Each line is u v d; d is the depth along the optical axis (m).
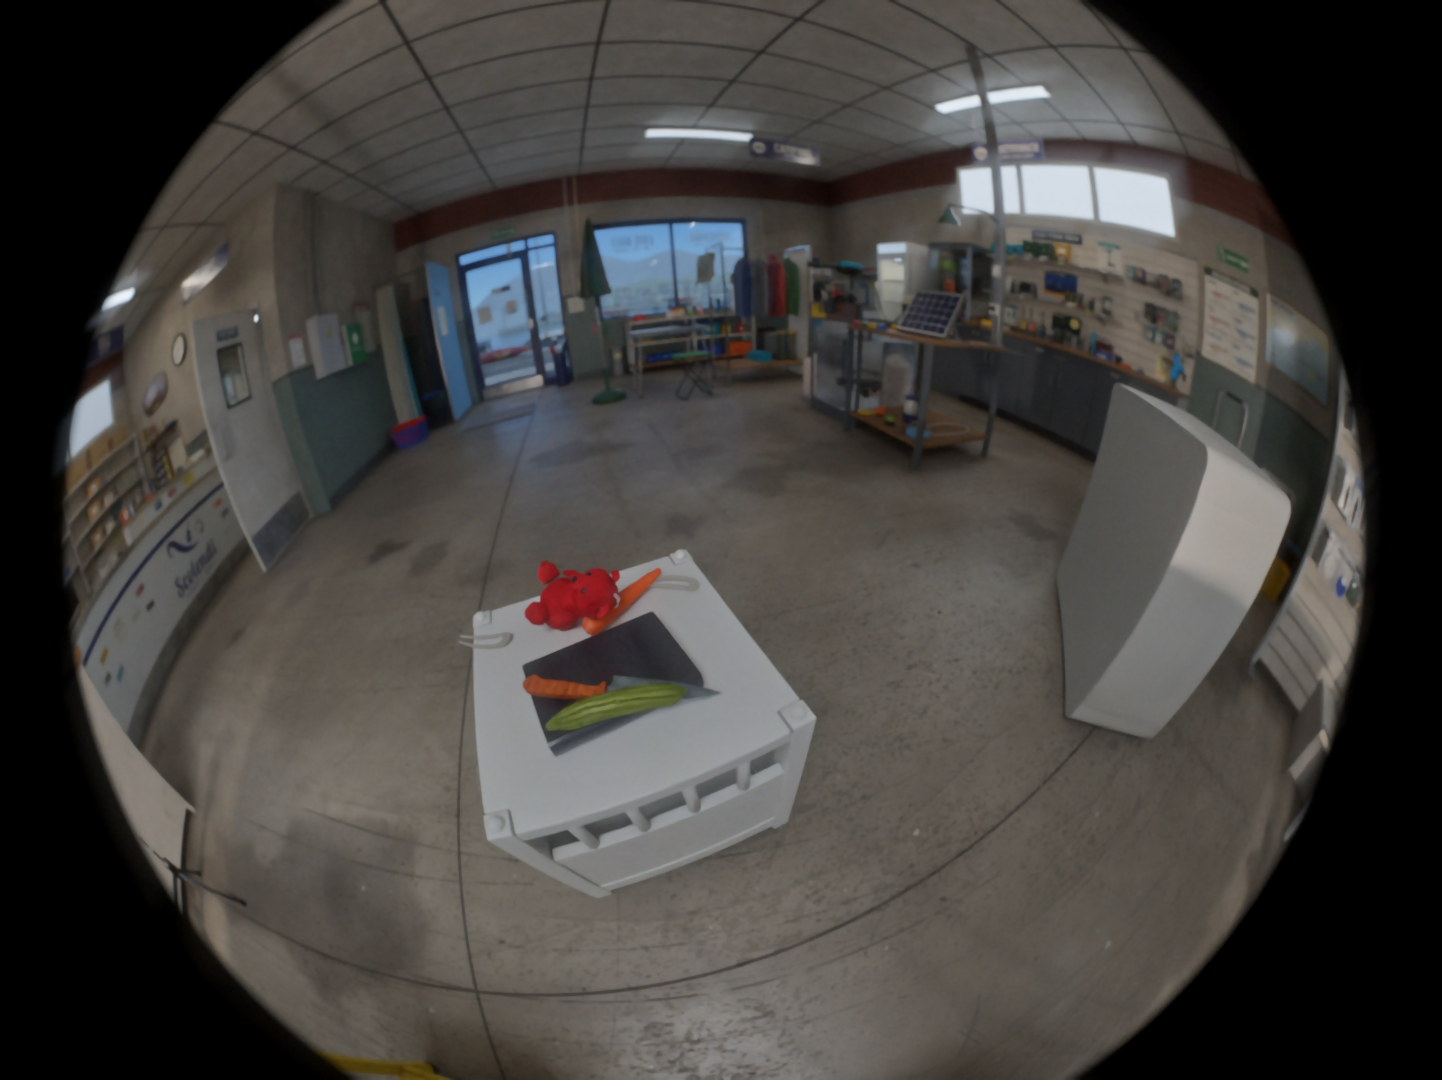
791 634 1.285
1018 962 0.323
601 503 2.140
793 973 0.461
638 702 0.483
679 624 0.687
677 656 0.582
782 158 2.798
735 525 1.868
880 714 0.996
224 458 1.284
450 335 4.302
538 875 0.651
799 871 0.667
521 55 1.065
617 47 1.263
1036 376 2.717
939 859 0.623
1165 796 0.459
